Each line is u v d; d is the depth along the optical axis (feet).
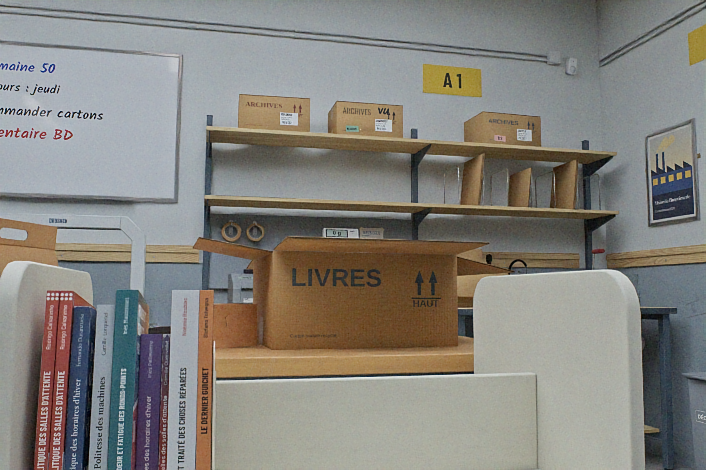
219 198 11.348
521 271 13.820
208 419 2.072
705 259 11.400
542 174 13.467
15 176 11.634
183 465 2.023
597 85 14.699
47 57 11.952
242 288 10.999
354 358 3.762
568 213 13.141
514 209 12.647
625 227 13.708
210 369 2.110
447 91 13.797
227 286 12.267
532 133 12.967
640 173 13.269
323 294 4.237
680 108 12.160
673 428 12.107
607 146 14.398
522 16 14.412
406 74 13.630
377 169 13.285
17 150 11.683
